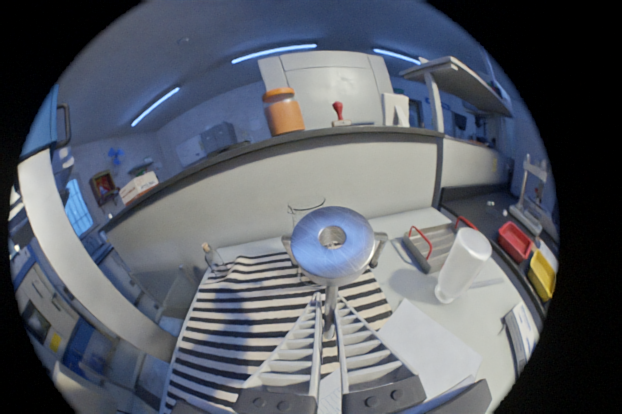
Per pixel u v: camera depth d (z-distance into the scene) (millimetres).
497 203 230
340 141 321
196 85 1459
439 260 231
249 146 300
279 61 304
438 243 267
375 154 332
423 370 98
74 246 92
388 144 311
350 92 363
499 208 207
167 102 1515
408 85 1713
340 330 70
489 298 99
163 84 982
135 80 554
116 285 1063
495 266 126
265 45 936
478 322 89
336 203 417
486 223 208
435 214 361
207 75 1302
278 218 445
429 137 273
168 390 128
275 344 211
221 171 365
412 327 162
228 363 188
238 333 238
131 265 595
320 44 972
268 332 232
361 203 414
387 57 986
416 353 125
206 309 295
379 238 113
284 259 382
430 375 85
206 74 1263
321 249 87
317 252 87
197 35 419
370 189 389
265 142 296
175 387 137
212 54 845
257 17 388
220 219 445
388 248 319
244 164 357
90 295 106
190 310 298
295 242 94
